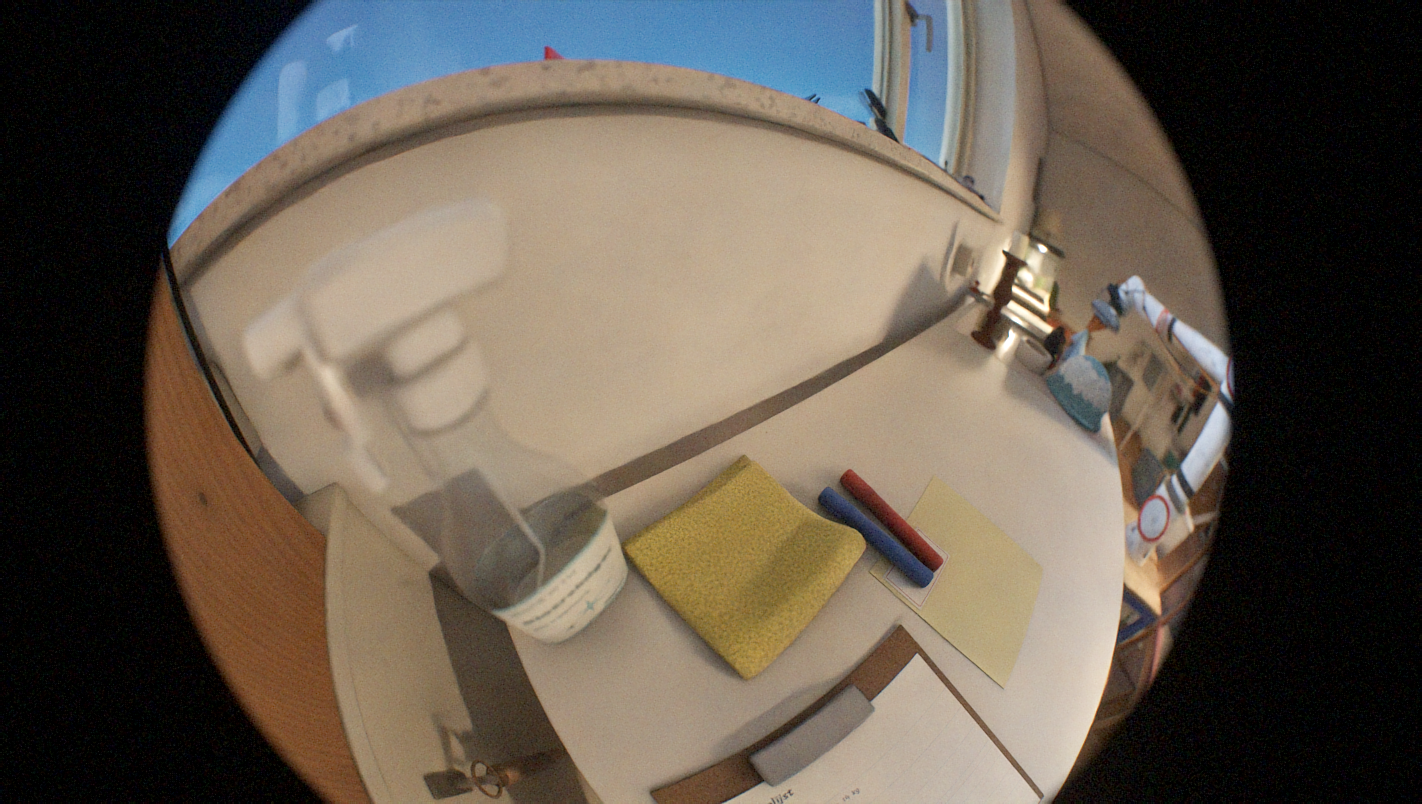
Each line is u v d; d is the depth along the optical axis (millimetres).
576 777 213
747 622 193
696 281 267
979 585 201
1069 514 230
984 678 130
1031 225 2045
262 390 91
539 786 145
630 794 102
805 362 441
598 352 253
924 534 253
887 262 428
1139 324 1082
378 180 98
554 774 185
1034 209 1823
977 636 163
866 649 182
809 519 266
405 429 185
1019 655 131
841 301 410
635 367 283
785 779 104
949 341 570
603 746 130
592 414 285
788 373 430
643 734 141
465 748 116
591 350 249
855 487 288
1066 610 140
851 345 499
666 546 249
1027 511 252
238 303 58
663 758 127
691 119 179
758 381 400
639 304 250
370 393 156
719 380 357
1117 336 1421
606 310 237
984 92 524
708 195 224
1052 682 89
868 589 221
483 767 112
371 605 137
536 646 183
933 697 133
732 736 140
